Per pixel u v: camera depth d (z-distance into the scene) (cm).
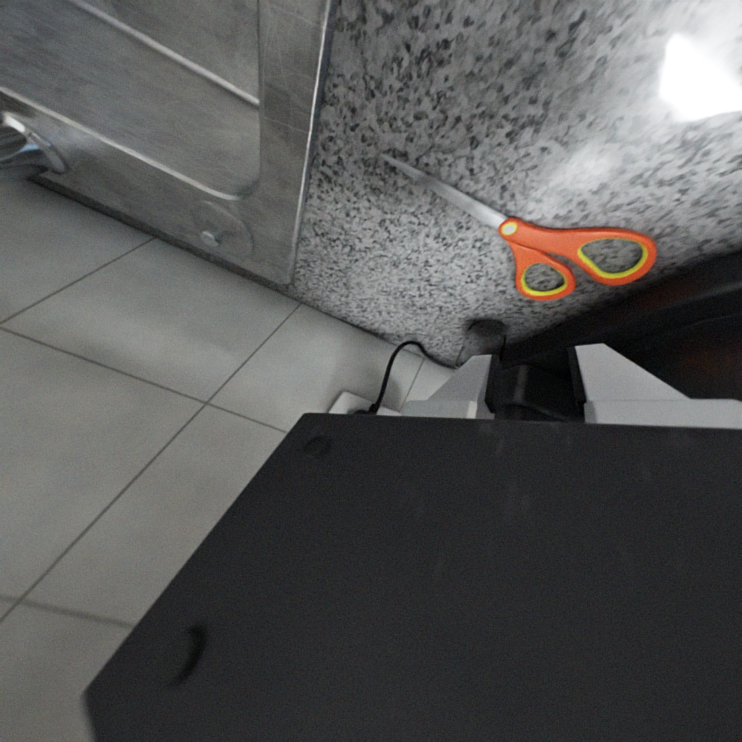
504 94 12.7
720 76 10.4
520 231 17.6
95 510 21.2
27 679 17.0
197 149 24.5
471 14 11.0
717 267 15.1
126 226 32.1
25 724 16.3
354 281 28.4
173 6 24.0
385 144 16.1
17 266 26.5
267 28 13.1
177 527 22.4
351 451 5.4
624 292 19.8
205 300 31.5
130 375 25.8
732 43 9.7
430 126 14.7
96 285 28.2
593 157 13.7
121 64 25.2
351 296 31.0
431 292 26.2
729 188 13.1
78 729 16.9
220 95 27.9
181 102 25.9
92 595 19.3
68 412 23.1
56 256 28.1
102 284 28.4
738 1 9.0
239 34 24.3
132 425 24.2
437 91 13.3
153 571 20.8
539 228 17.3
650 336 18.3
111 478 22.3
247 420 27.6
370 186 18.7
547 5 10.2
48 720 16.7
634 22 10.0
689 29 9.8
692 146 12.3
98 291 28.0
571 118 12.7
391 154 16.5
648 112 11.8
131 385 25.5
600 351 7.3
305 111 15.6
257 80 27.0
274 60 14.1
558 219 16.8
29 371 23.4
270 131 17.3
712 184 13.2
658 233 15.8
